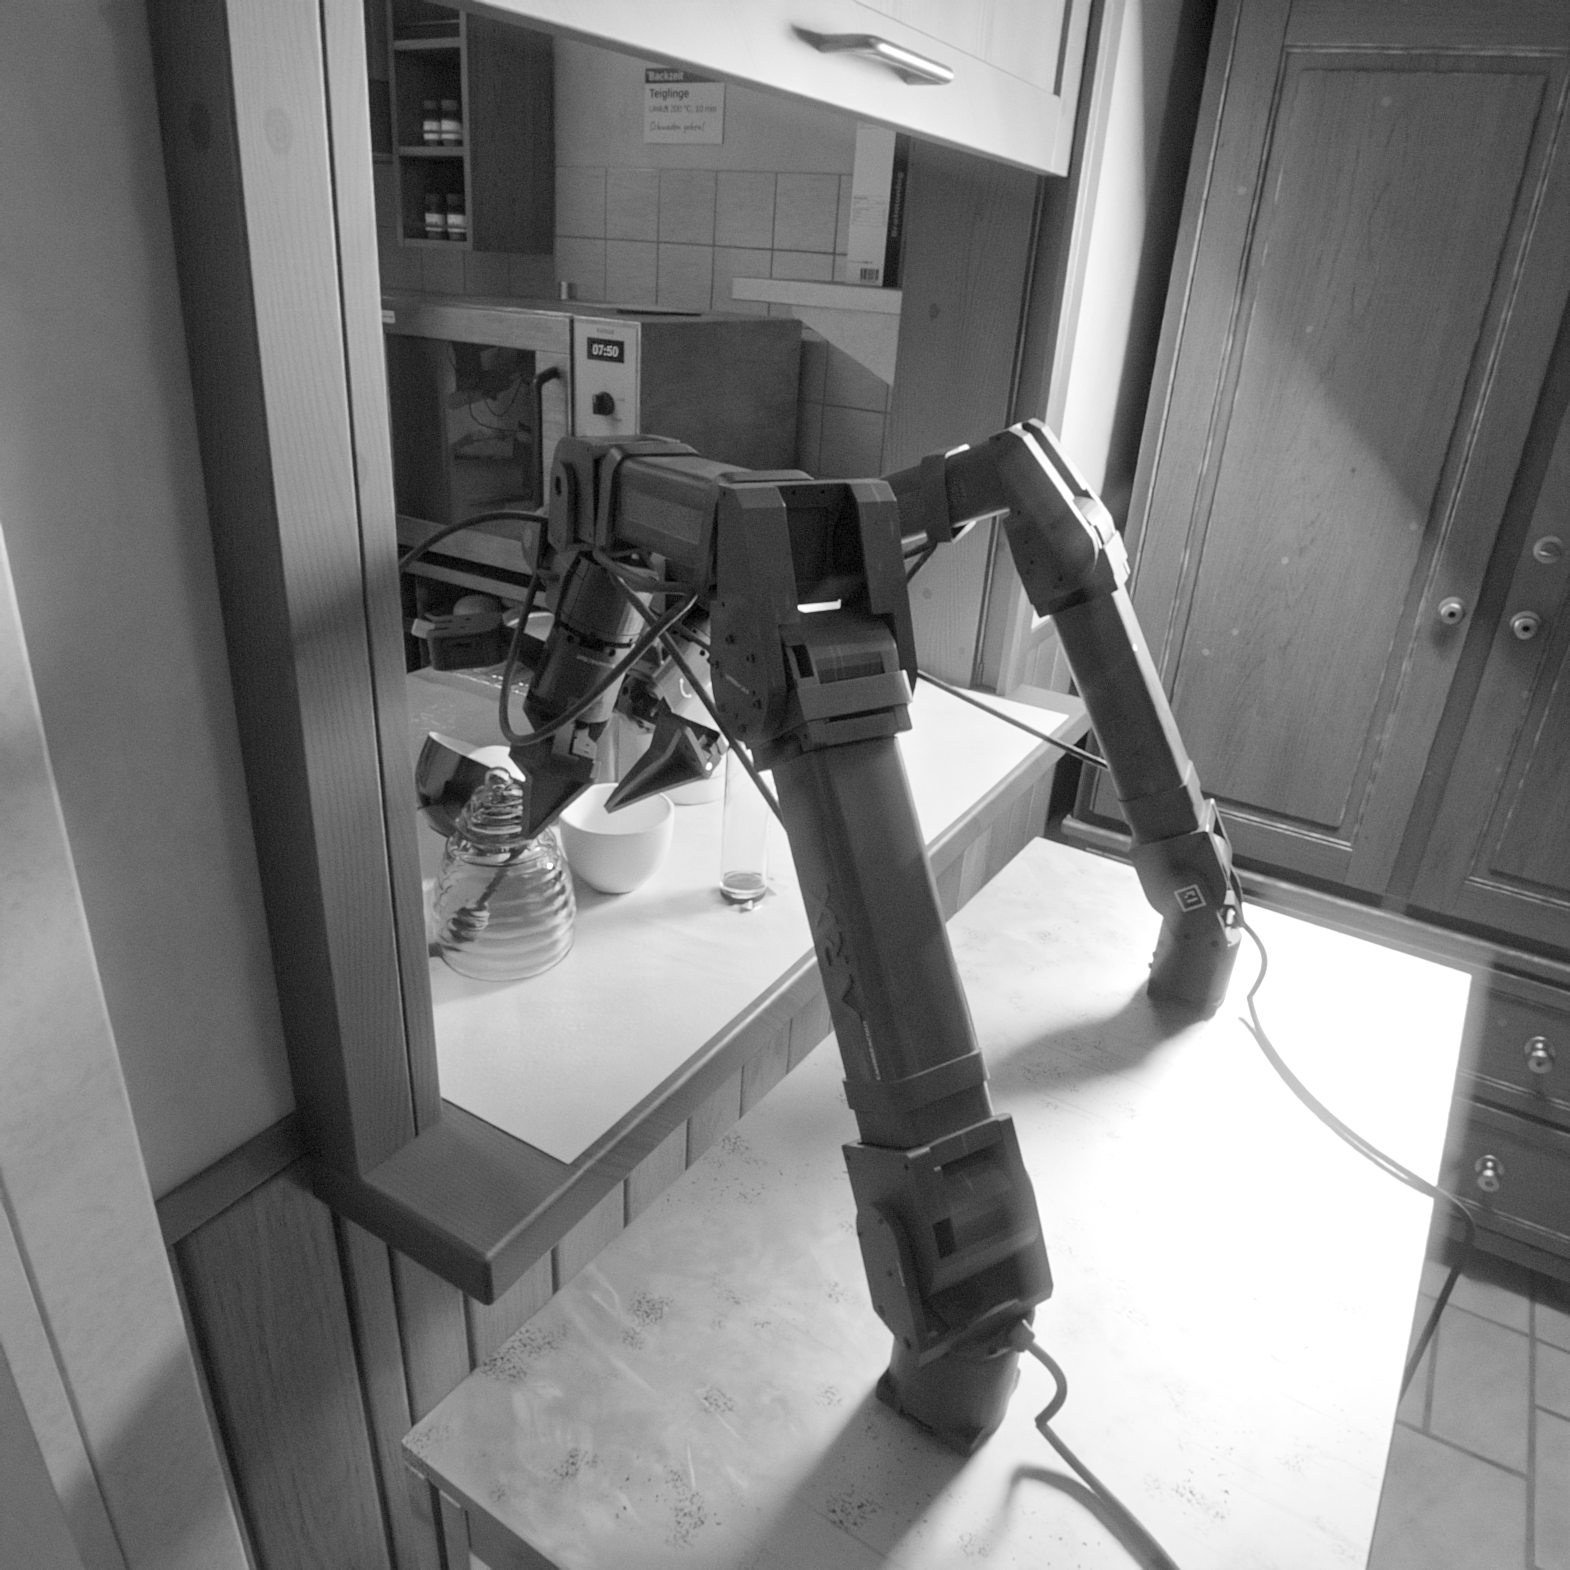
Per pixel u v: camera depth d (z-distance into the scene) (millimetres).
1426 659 1569
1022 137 1102
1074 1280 633
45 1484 566
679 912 944
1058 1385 525
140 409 478
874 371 1591
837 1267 631
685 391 2123
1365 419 1511
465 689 1592
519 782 957
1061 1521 506
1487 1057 1710
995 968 915
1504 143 1335
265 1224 658
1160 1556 488
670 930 918
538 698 777
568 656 758
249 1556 718
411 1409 835
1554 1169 1712
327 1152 658
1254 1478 530
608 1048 778
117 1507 600
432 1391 850
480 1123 704
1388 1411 566
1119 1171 714
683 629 901
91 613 483
